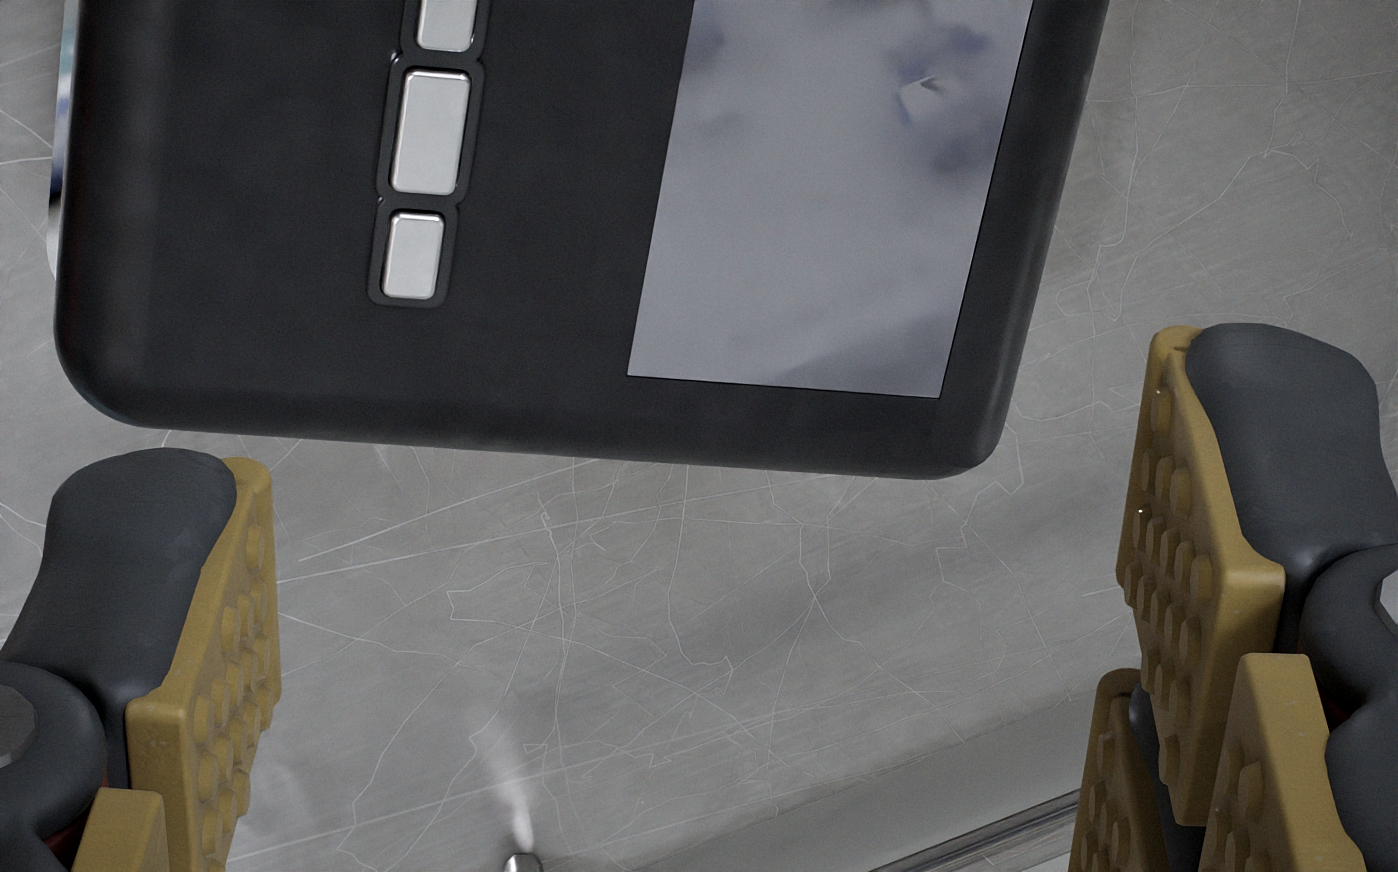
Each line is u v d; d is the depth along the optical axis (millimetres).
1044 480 529
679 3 387
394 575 517
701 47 392
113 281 396
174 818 164
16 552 502
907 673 546
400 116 386
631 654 533
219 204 391
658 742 545
